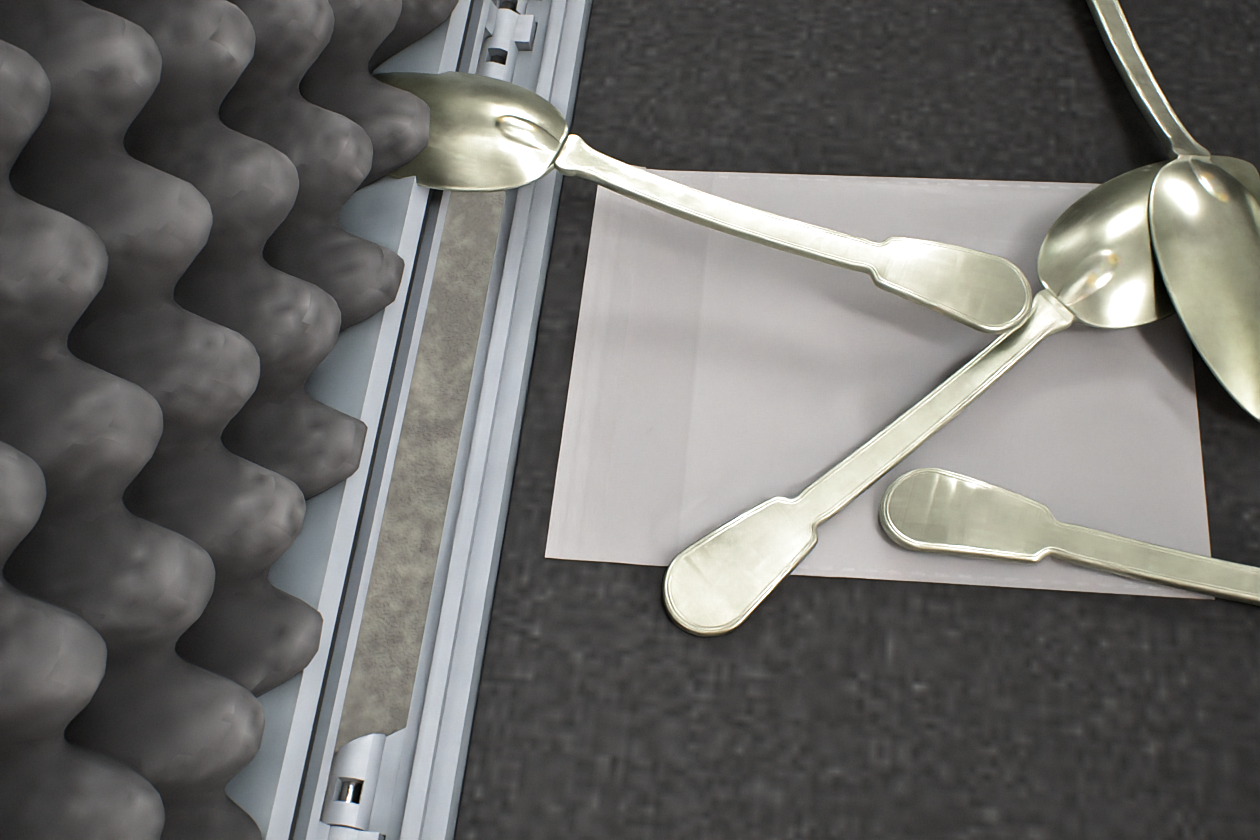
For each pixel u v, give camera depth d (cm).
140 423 31.4
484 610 39.3
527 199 45.3
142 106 33.5
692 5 50.0
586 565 40.3
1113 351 42.2
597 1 50.4
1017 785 36.6
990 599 39.0
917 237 44.6
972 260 41.7
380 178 43.6
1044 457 40.7
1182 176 42.8
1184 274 41.2
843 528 40.2
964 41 48.4
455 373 61.6
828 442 41.5
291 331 37.0
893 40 48.6
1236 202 42.3
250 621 36.0
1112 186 43.8
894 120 47.0
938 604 39.0
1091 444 40.8
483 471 40.9
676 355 43.2
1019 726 37.3
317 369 40.7
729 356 43.1
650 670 38.7
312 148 39.3
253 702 33.4
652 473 41.4
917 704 37.7
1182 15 48.2
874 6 49.4
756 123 47.3
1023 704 37.5
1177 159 43.4
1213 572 38.2
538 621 39.6
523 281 44.2
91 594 31.6
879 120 47.0
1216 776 36.3
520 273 44.4
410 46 46.1
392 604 56.8
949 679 38.0
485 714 38.4
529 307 43.7
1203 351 40.6
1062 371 42.0
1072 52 47.8
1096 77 47.2
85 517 32.3
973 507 39.5
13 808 29.8
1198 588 38.0
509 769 37.7
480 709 38.5
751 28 49.3
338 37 42.0
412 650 55.8
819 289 44.0
